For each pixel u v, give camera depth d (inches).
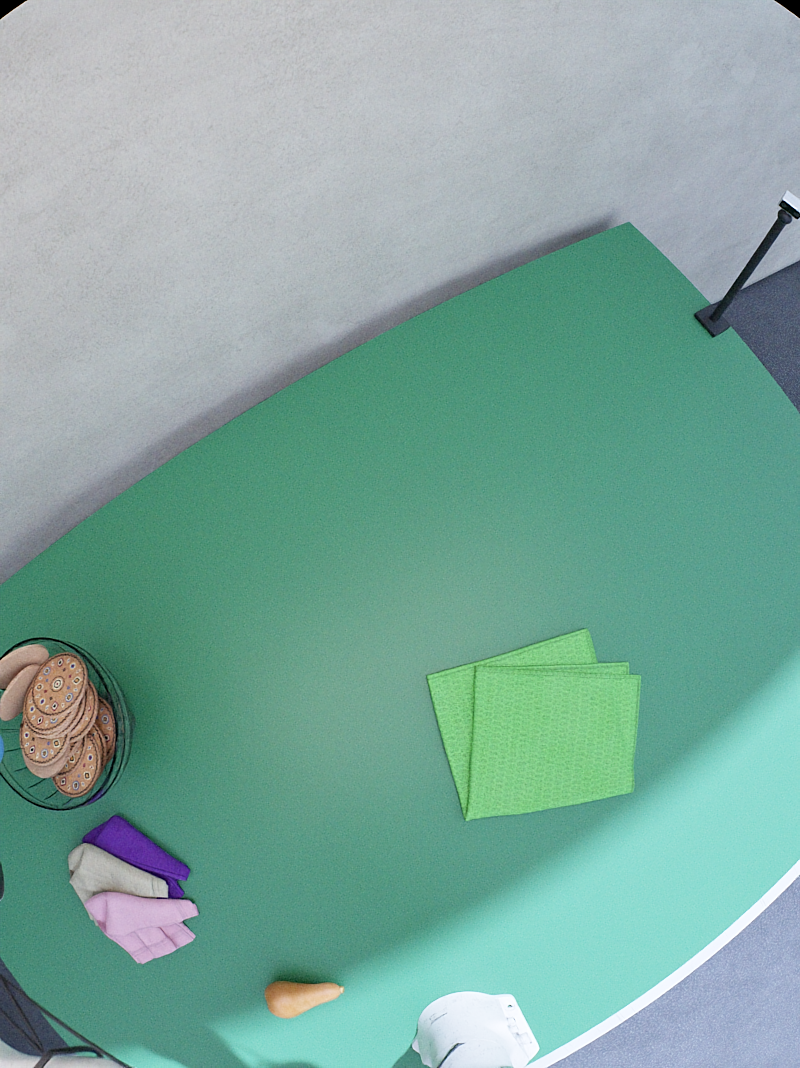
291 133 22.29
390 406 38.45
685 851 31.42
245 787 32.70
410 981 29.59
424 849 31.87
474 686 33.73
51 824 31.60
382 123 24.34
